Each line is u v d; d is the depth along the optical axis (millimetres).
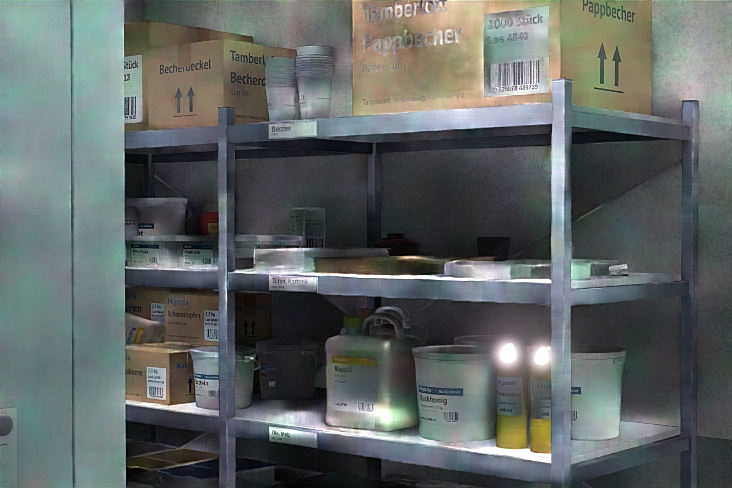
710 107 2982
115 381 1566
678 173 3036
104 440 1554
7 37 1442
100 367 1548
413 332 3298
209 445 4079
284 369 3470
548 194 3265
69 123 1509
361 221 3662
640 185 3100
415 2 2901
